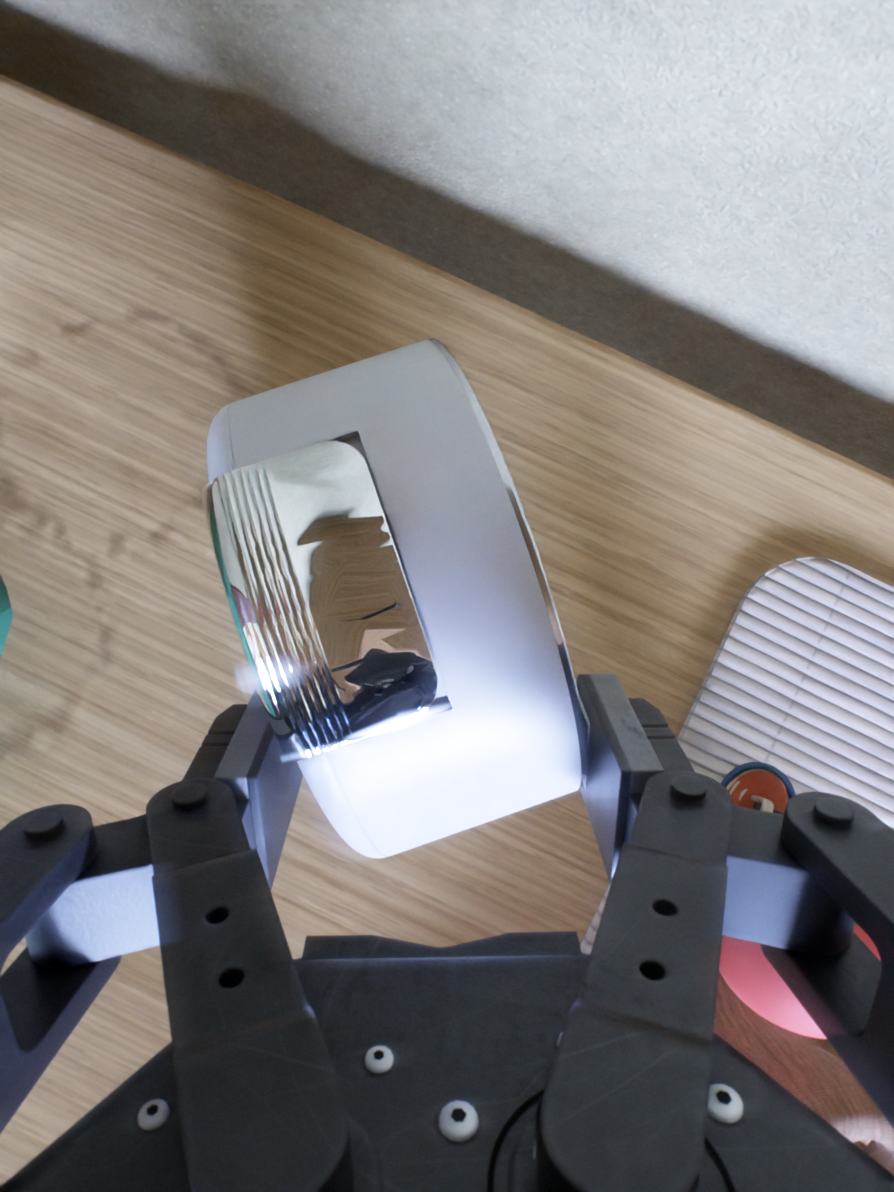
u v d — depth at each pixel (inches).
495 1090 2.66
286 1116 2.24
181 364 8.75
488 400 8.75
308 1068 2.39
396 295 8.85
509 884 8.28
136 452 8.65
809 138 6.47
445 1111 2.56
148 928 4.16
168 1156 2.45
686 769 4.82
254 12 7.99
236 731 5.02
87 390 8.71
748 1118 2.55
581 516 8.65
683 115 6.84
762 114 6.46
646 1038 2.48
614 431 8.74
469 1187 2.36
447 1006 2.99
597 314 10.63
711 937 3.00
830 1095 6.70
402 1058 2.78
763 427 8.76
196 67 9.33
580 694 5.80
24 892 3.56
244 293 8.83
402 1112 2.59
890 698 8.36
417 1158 2.44
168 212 8.91
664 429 8.75
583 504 8.66
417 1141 2.49
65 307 8.79
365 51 7.84
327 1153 2.14
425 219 10.30
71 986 3.98
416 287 8.86
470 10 6.79
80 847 3.93
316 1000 3.03
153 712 8.39
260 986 2.81
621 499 8.67
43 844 3.89
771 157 6.84
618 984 2.80
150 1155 2.45
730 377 10.60
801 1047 7.21
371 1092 2.66
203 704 8.41
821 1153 2.43
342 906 8.24
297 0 7.57
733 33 5.89
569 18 6.42
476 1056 2.79
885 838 3.85
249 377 8.74
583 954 3.28
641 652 8.52
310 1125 2.21
